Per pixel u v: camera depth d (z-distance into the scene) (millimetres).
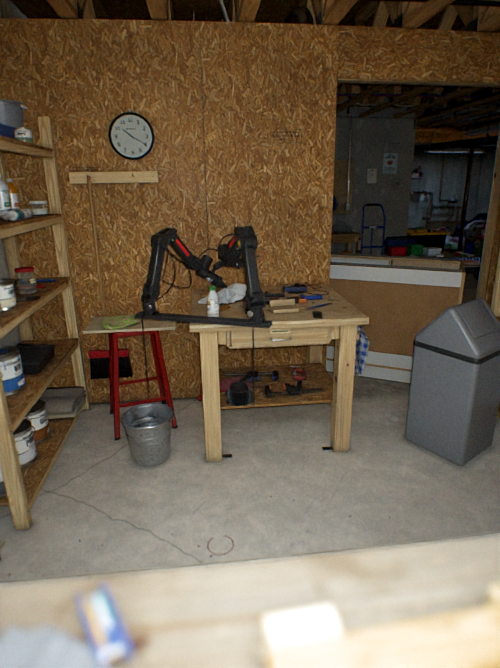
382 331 3300
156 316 2230
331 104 2667
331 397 2528
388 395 3173
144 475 2319
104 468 2378
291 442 2607
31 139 2225
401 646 481
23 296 2239
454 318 2209
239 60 2537
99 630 533
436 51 2641
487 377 2260
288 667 461
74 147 2576
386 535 1900
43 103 2487
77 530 1944
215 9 3214
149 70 2499
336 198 6343
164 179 2689
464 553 674
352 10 3250
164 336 2993
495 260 3103
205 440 2384
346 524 1967
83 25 2393
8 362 2031
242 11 2333
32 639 542
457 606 588
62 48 2415
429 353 2362
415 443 2550
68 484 2250
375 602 597
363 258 3657
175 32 2456
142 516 2027
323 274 2989
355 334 2295
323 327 2256
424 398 2442
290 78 2597
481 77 2716
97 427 2787
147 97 2541
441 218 10950
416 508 2058
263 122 2654
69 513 2047
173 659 526
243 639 549
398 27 2633
